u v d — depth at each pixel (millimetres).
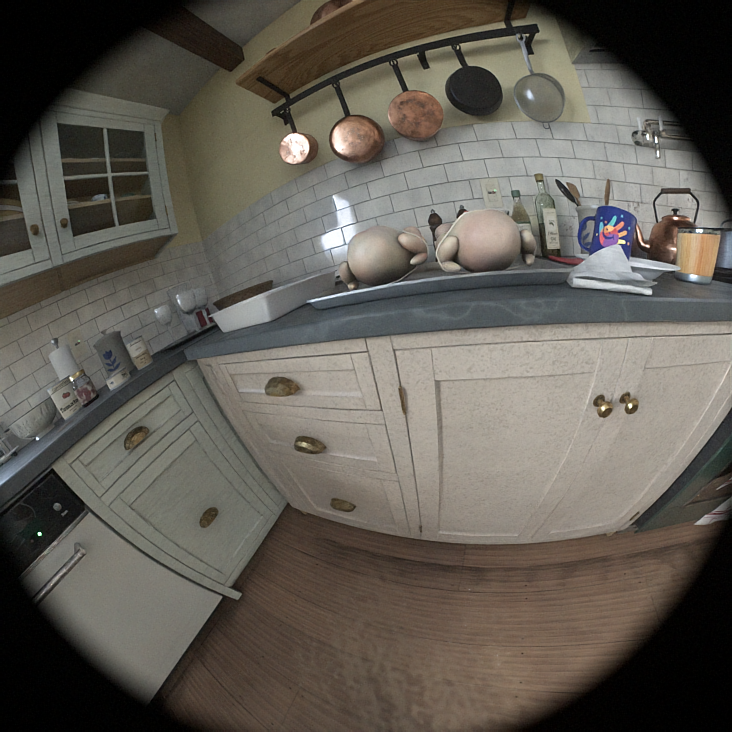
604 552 332
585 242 430
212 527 582
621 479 269
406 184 673
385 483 524
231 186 879
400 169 648
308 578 651
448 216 684
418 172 634
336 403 441
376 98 498
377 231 362
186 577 422
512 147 450
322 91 518
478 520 502
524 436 333
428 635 373
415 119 443
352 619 480
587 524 369
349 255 393
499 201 579
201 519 543
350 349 368
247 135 702
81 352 530
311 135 604
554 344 241
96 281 573
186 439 567
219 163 819
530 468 359
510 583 439
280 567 703
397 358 345
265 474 862
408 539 743
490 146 482
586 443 275
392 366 355
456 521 536
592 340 211
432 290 321
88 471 269
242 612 494
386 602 521
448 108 449
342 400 431
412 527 616
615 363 203
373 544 758
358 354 367
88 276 517
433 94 430
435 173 615
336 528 861
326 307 401
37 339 333
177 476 519
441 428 389
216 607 488
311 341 353
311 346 394
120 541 278
